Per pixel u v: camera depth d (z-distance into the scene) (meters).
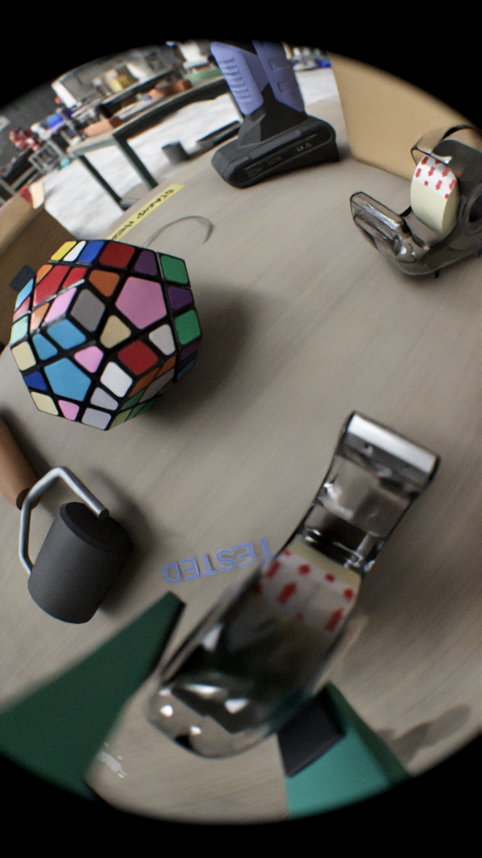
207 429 0.135
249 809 0.068
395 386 0.112
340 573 0.063
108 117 0.670
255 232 0.158
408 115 0.083
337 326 0.127
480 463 0.092
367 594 0.096
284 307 0.138
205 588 0.117
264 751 0.083
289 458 0.120
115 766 0.097
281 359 0.132
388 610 0.091
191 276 0.163
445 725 0.060
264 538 0.113
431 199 0.079
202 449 0.133
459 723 0.057
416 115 0.079
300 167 0.167
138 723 0.105
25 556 0.132
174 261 0.104
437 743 0.057
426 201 0.082
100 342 0.089
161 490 0.134
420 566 0.091
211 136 1.353
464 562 0.085
